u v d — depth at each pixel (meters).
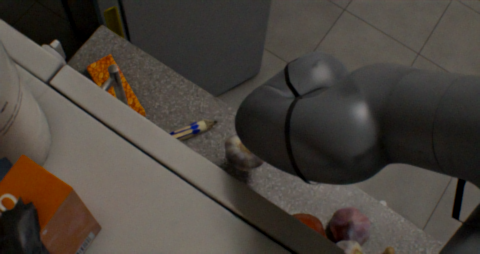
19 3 2.034
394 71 0.479
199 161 0.586
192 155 0.589
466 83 0.414
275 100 0.529
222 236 0.556
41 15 2.017
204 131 0.885
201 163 0.586
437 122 0.415
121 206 0.563
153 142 0.592
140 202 0.565
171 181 0.575
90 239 0.537
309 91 0.555
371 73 0.491
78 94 0.609
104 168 0.577
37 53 0.627
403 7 2.097
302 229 0.564
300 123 0.487
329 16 2.065
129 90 0.894
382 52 2.017
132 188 0.570
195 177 0.580
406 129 0.441
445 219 1.790
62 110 0.599
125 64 0.928
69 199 0.439
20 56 0.624
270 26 2.037
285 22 2.046
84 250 0.538
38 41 1.975
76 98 0.607
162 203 0.566
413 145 0.439
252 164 0.808
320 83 0.557
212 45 1.597
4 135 0.476
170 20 1.371
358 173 0.473
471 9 2.112
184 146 0.592
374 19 2.070
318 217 0.844
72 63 0.924
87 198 0.564
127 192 0.568
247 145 0.574
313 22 2.052
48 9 2.028
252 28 1.649
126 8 1.231
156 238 0.552
